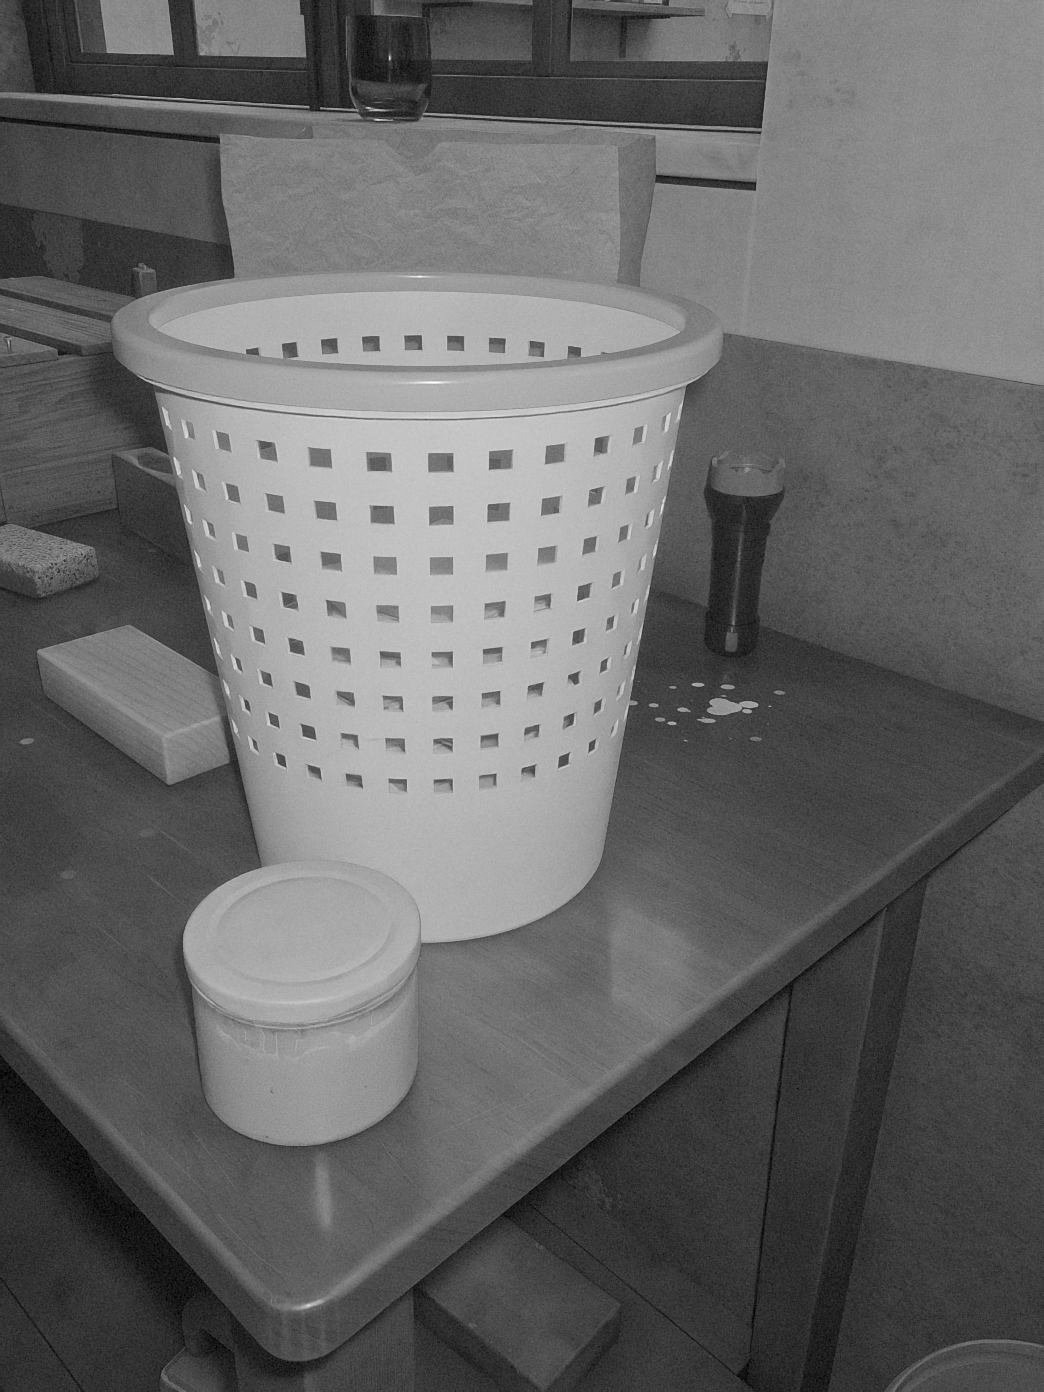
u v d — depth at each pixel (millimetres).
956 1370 981
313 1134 507
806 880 686
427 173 776
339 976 489
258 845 668
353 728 563
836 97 837
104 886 671
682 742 827
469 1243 1225
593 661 581
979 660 885
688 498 1024
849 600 945
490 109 1262
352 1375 584
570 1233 1298
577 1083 545
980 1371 987
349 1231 475
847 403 896
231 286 646
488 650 608
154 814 737
